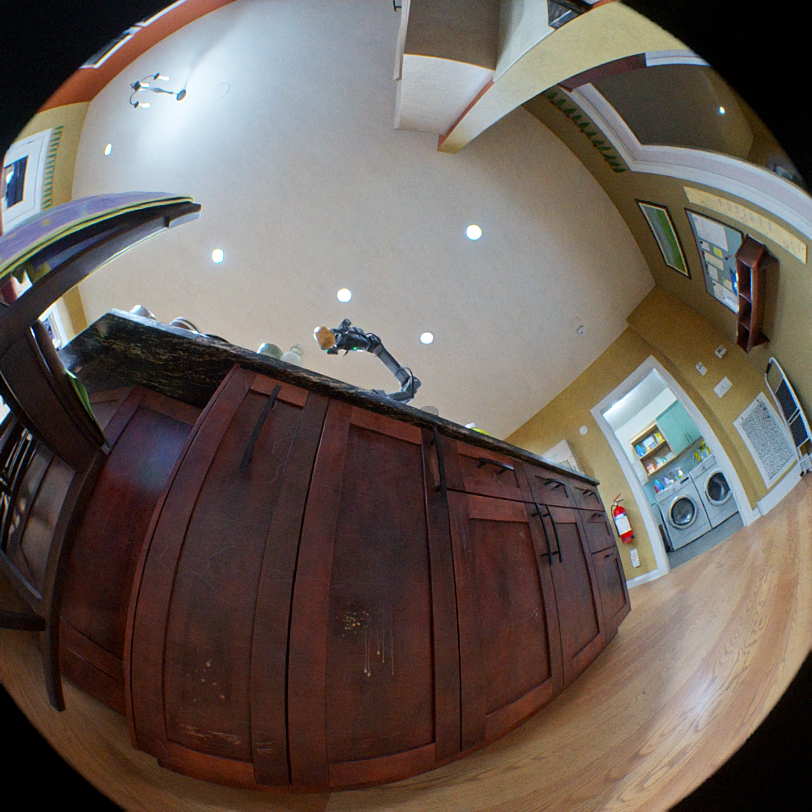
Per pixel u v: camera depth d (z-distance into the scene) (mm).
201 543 242
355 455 476
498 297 1984
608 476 1960
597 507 912
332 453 444
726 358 696
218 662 149
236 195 1129
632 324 1816
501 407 3161
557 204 1196
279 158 970
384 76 479
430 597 353
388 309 2127
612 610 517
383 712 185
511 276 1806
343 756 106
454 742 152
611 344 2212
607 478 1965
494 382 2817
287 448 411
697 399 1087
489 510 546
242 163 916
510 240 1546
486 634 337
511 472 706
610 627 446
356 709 178
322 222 1468
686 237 501
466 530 476
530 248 1570
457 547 439
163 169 630
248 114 559
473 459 650
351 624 274
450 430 641
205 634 166
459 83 244
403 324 2252
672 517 1741
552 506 717
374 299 2045
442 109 461
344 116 765
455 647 296
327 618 261
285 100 548
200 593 199
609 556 712
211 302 1869
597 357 2399
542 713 246
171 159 593
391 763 107
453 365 2636
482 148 955
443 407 3165
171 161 610
